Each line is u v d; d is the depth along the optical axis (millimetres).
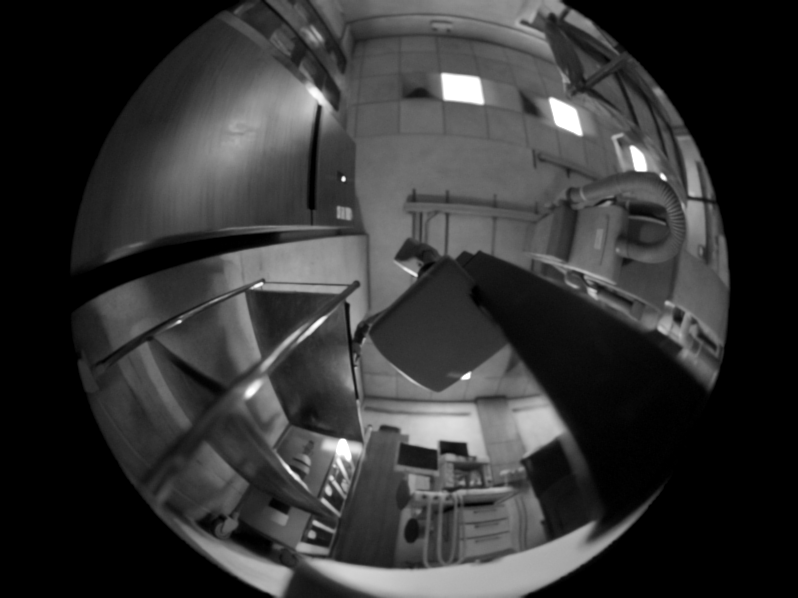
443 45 1504
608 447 51
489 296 370
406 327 494
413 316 484
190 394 236
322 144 740
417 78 1826
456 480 1284
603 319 128
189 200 231
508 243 2395
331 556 205
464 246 2482
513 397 3077
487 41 1294
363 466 1613
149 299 251
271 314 647
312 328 367
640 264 490
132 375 145
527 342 207
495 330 471
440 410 3022
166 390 261
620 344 96
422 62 1700
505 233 2364
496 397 3065
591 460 56
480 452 2119
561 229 904
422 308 475
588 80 208
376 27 1231
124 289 157
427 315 479
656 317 2159
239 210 389
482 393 3103
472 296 479
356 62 1761
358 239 2223
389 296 2781
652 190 231
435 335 491
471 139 2061
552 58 1040
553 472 865
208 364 468
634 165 1458
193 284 427
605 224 602
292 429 1011
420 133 2116
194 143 187
